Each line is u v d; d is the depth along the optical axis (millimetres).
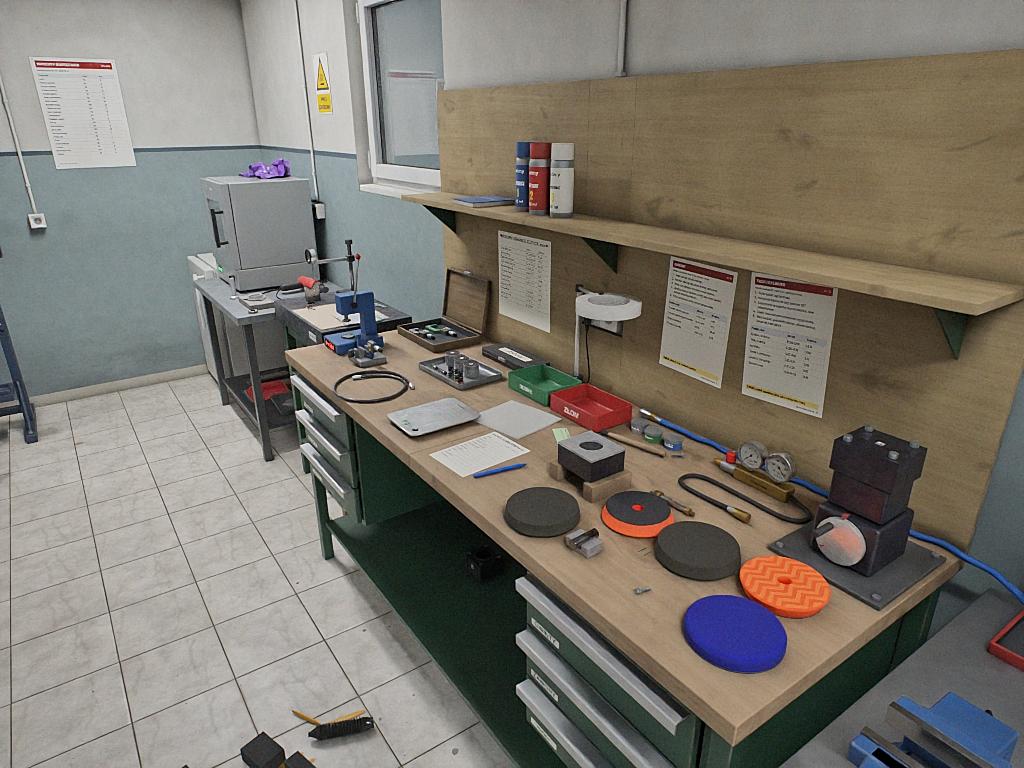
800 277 1245
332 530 2646
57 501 3202
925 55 1190
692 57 1586
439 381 2157
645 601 1171
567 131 1946
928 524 1334
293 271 3791
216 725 2012
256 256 3651
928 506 1326
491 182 2320
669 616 1136
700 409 1761
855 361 1384
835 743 962
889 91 1218
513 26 2096
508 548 1363
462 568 2417
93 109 3958
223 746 1945
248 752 1873
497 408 1950
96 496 3242
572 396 1980
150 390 4509
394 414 1875
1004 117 1086
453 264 2662
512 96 2120
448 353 2276
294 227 3720
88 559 2777
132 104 4062
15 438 3841
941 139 1167
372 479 2200
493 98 2204
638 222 1796
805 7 1344
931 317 1244
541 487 1476
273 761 1862
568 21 1895
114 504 3174
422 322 2685
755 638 1052
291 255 3757
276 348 4446
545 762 1688
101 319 4315
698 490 1518
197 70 4200
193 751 1930
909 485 1202
